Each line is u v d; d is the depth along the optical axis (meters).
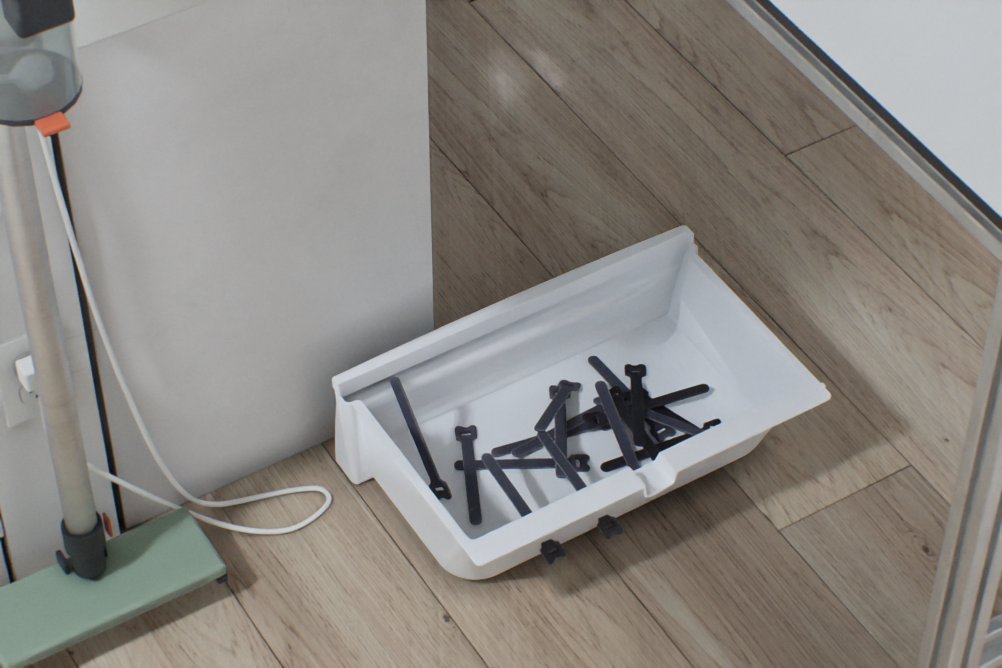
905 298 2.890
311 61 2.347
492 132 3.095
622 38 3.222
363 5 2.336
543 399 2.778
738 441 2.553
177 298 2.460
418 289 2.653
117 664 2.529
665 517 2.662
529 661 2.530
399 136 2.481
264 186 2.423
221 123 2.337
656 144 3.079
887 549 2.630
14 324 2.347
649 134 3.092
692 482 2.696
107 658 2.535
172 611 2.576
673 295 2.843
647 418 2.745
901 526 2.652
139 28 2.206
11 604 2.507
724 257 2.939
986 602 2.171
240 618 2.570
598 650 2.539
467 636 2.552
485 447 2.728
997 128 1.798
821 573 2.608
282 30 2.301
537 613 2.573
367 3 2.337
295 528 2.647
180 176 2.353
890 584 2.598
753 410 2.582
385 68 2.407
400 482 2.585
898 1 1.849
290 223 2.478
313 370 2.647
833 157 3.061
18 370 2.368
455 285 2.907
